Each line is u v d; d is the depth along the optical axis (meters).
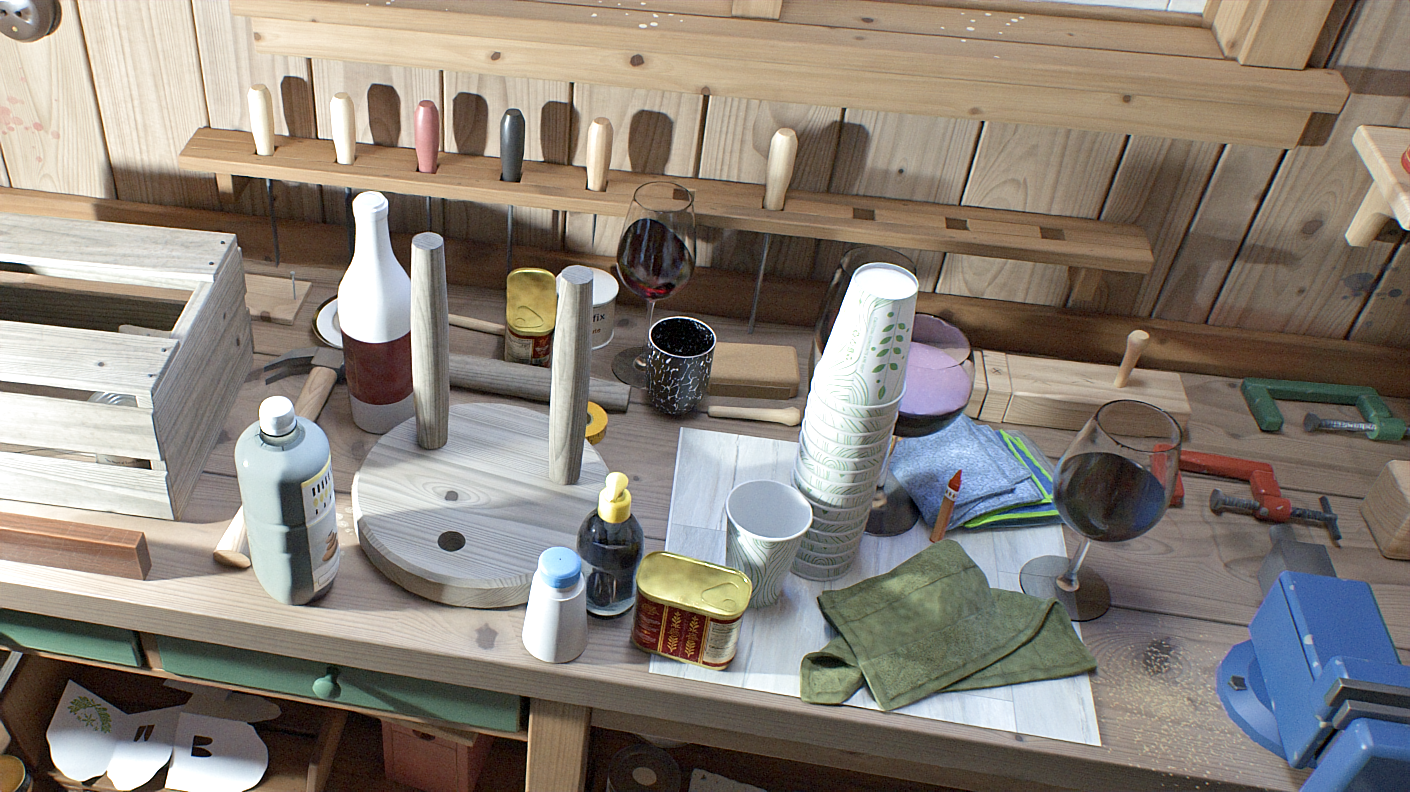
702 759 1.960
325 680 1.318
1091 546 1.328
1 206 1.740
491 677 1.239
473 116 1.529
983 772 1.180
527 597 1.265
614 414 1.482
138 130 1.642
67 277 1.521
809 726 1.188
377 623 1.258
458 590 1.250
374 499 1.327
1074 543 1.331
